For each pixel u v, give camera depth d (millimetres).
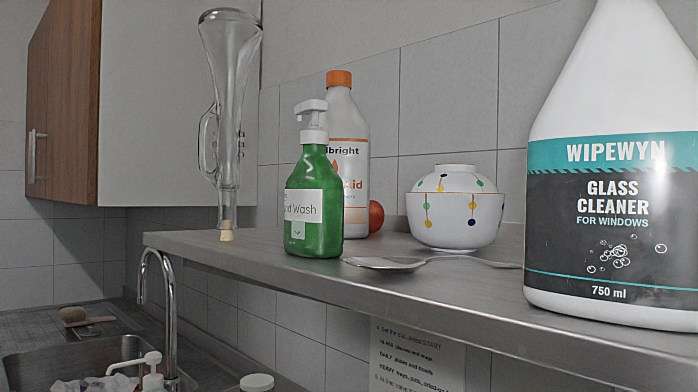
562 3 598
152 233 689
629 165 227
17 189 1799
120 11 955
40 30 1510
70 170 1063
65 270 1921
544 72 617
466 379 708
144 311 1834
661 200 219
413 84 793
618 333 219
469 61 708
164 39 1019
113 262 2050
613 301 231
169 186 1036
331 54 973
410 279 355
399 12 827
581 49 253
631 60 234
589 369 214
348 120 662
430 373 759
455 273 386
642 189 223
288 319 1079
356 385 899
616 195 231
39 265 1856
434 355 753
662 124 219
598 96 241
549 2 618
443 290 316
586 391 572
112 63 948
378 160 857
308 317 1019
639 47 232
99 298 2013
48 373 1367
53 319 1692
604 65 242
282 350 1098
